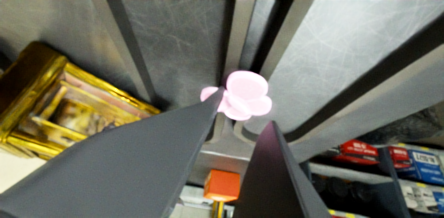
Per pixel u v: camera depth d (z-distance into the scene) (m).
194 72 0.142
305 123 0.182
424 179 1.928
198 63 0.132
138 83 0.148
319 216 0.051
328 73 0.122
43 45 0.135
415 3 0.082
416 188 1.910
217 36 0.110
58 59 0.136
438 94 0.126
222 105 0.133
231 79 0.105
